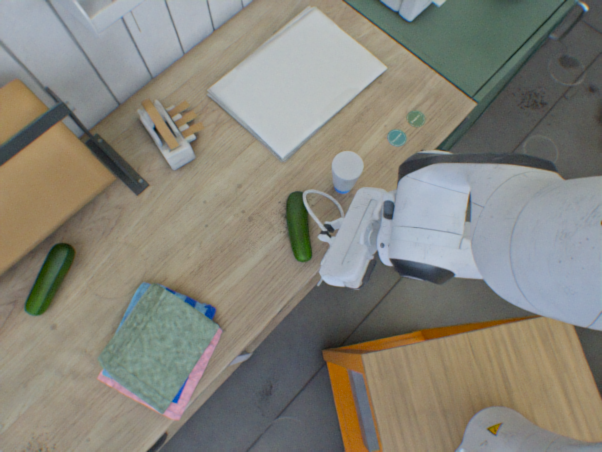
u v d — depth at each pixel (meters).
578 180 0.283
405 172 0.549
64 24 0.707
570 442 0.538
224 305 0.809
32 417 0.744
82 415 0.747
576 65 2.081
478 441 0.689
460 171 0.437
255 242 0.848
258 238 0.850
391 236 0.563
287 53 0.969
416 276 0.539
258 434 1.558
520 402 0.748
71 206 0.735
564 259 0.253
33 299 0.763
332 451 1.548
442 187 0.516
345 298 1.714
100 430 0.740
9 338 0.782
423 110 0.948
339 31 0.992
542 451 0.553
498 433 0.663
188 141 0.889
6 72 0.683
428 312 1.706
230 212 0.865
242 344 0.789
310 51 0.973
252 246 0.845
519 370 0.764
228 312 0.806
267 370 1.625
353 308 1.703
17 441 0.732
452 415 0.739
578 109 2.007
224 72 0.964
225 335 0.793
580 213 0.250
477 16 1.030
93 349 0.780
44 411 0.747
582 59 2.093
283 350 1.649
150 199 0.869
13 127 0.596
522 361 0.769
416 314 1.703
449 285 1.741
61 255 0.777
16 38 0.656
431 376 0.757
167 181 0.882
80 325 0.792
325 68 0.960
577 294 0.251
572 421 0.741
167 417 0.749
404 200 0.544
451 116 0.945
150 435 0.740
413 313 1.703
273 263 0.836
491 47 1.004
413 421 0.735
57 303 0.803
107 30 0.773
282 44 0.977
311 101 0.933
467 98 0.960
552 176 0.345
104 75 0.842
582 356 0.774
